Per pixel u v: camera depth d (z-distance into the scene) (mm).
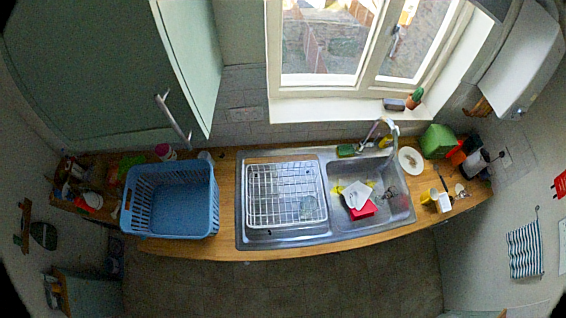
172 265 1354
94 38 162
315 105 951
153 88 280
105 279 928
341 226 981
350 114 933
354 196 1052
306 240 784
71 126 298
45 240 437
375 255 1513
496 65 536
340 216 1012
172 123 308
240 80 667
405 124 1019
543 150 424
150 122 364
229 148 1017
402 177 963
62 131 298
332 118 911
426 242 1549
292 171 968
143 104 315
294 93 951
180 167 761
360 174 1155
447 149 931
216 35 487
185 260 1402
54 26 88
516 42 346
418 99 912
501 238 722
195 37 332
